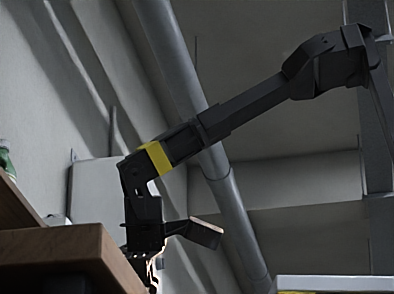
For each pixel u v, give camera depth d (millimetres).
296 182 4582
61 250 837
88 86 3139
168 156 1296
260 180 4625
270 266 5848
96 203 2745
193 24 3732
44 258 836
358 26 1280
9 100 2405
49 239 844
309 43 1270
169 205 4229
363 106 3665
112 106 3388
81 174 2800
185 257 4468
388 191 4292
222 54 3909
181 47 3190
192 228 1245
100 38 3346
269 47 3868
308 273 5955
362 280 882
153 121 4075
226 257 5705
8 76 2413
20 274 857
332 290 875
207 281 4984
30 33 2611
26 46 2569
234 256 5708
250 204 4576
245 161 4689
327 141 4528
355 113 4310
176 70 3261
